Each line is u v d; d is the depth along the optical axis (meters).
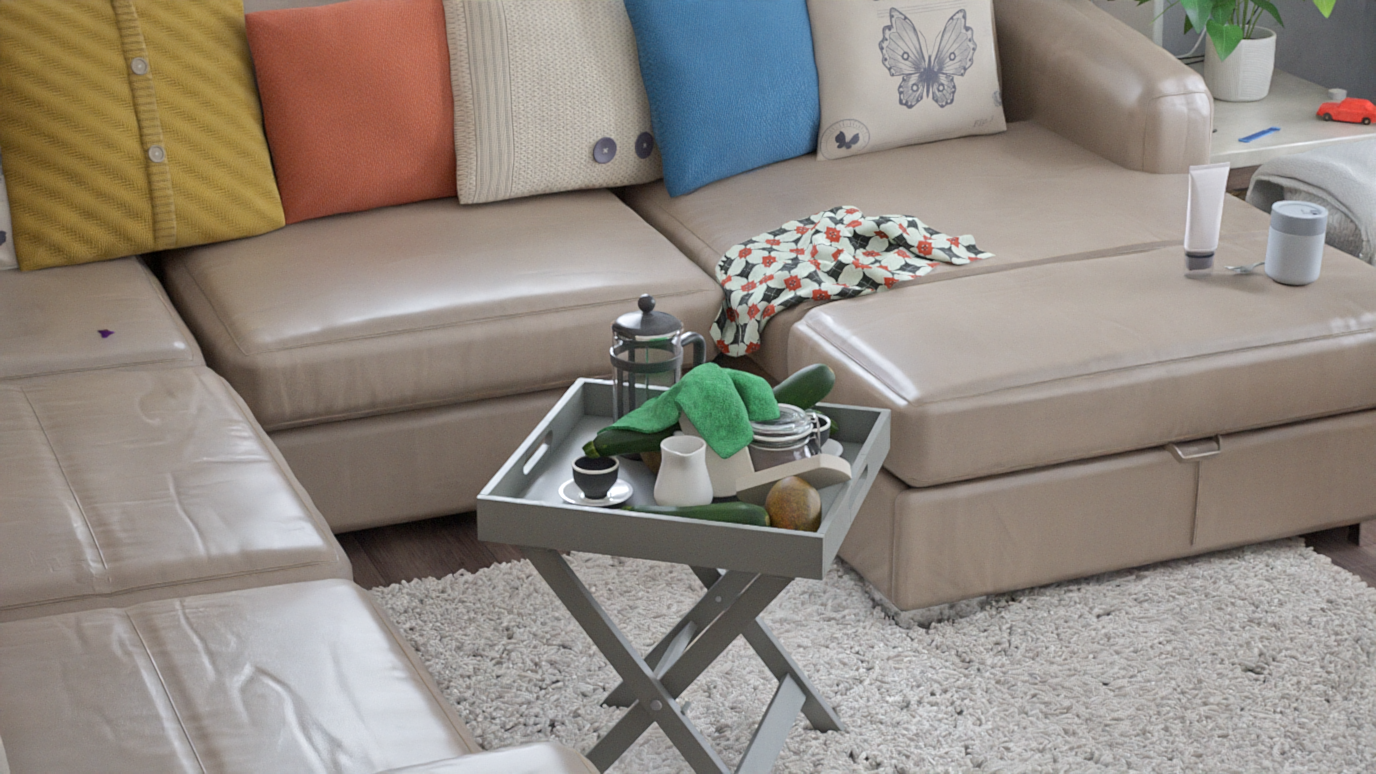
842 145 4.750
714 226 4.463
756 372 4.308
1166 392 3.909
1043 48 4.977
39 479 3.397
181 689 2.857
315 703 2.837
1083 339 3.925
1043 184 4.654
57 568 3.161
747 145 4.622
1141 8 5.402
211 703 2.828
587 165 4.542
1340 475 4.141
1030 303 4.076
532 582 4.025
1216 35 5.105
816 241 4.254
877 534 3.917
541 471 3.397
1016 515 3.908
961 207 4.532
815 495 3.172
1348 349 4.027
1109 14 4.992
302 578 3.236
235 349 3.985
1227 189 5.074
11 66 4.146
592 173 4.558
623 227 4.440
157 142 4.216
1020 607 3.968
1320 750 3.555
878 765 3.540
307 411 4.012
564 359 4.154
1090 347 3.903
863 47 4.716
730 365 4.381
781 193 4.585
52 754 2.707
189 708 2.817
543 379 4.157
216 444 3.538
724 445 3.270
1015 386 3.822
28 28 4.165
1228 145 5.034
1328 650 3.827
